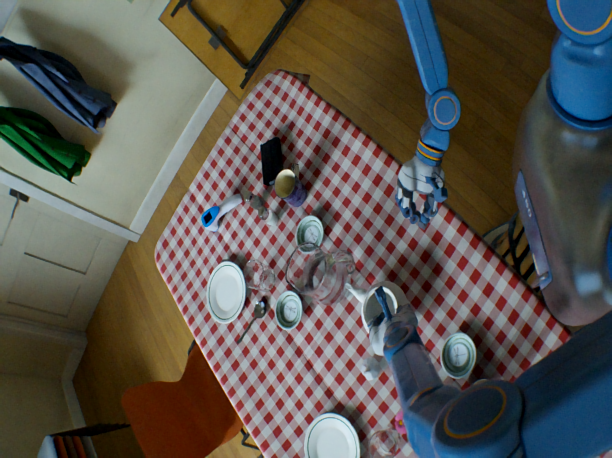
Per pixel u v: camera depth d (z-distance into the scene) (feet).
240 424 4.669
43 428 7.147
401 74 6.319
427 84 2.138
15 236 6.287
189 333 7.242
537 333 2.539
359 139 3.675
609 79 1.261
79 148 6.047
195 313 4.170
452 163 5.564
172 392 5.029
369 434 3.034
